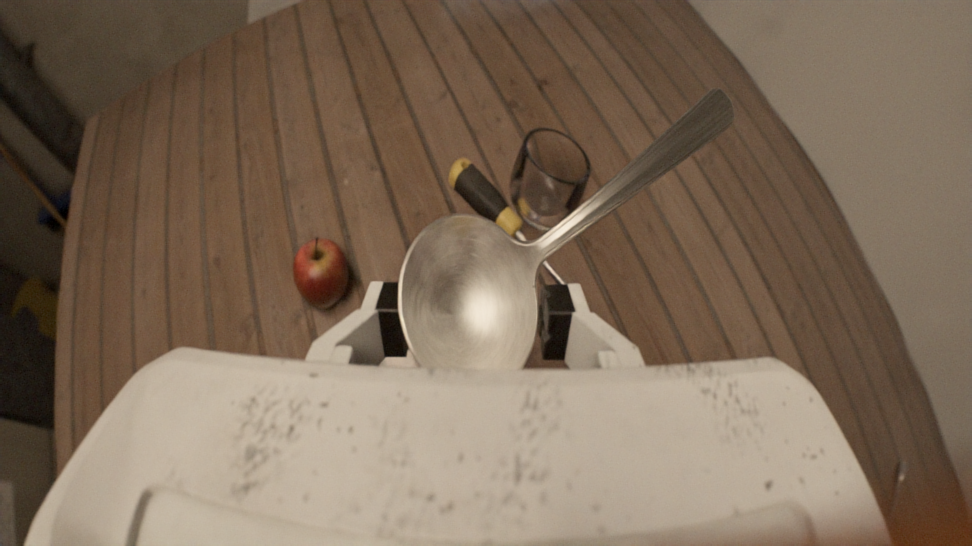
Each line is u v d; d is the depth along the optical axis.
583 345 0.116
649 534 0.057
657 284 0.419
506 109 0.512
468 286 0.149
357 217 0.449
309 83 0.536
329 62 0.553
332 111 0.513
